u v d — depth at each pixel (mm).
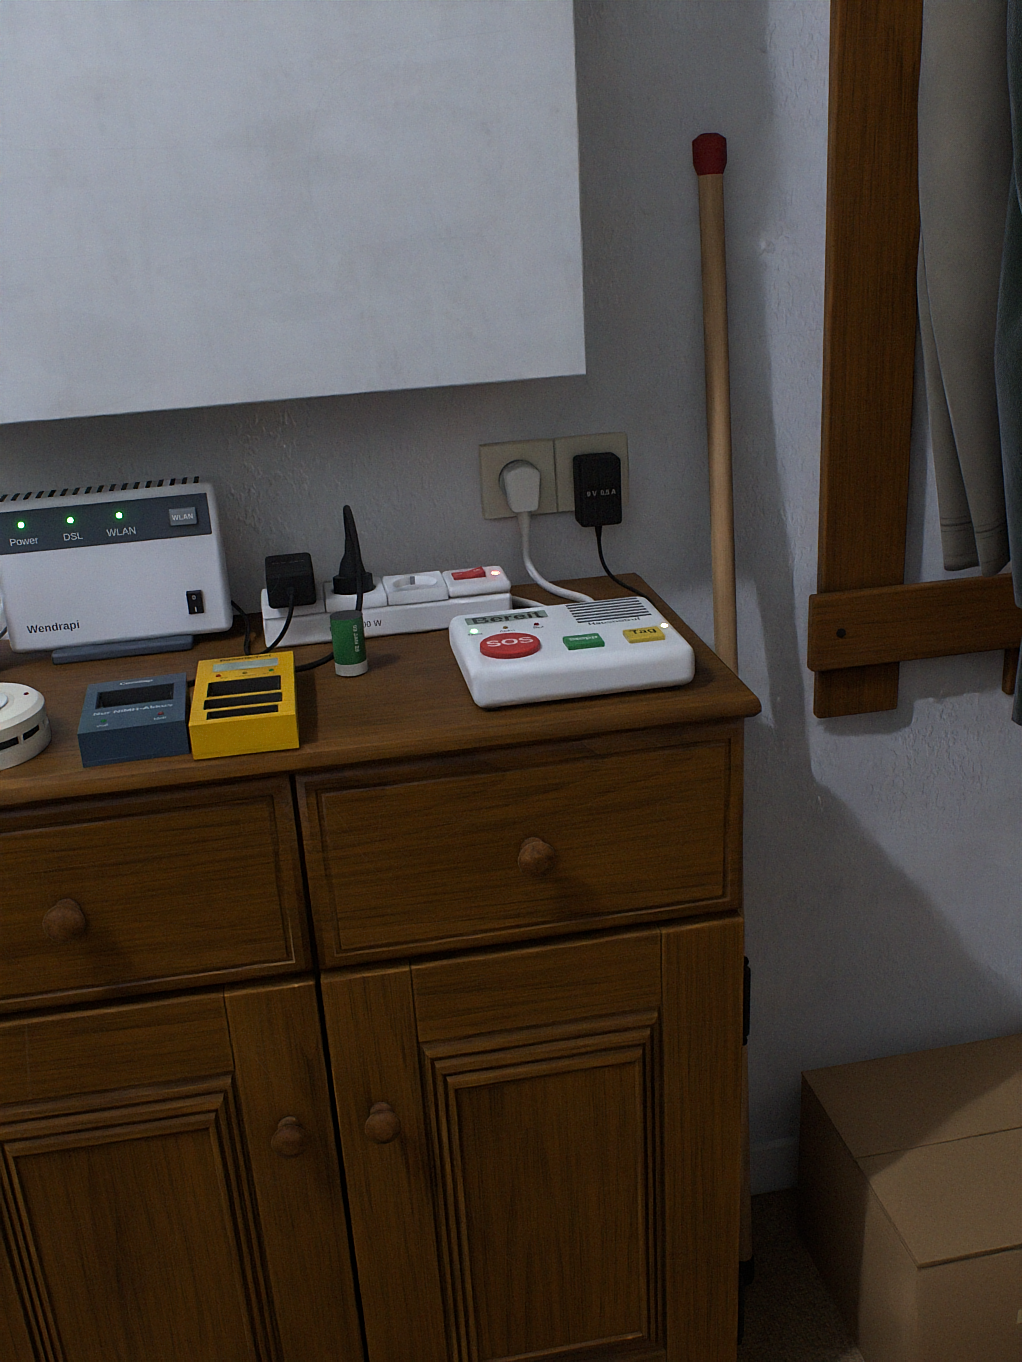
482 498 1259
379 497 1251
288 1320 1141
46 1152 1030
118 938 988
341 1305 1146
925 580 1381
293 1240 1112
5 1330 1093
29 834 947
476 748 975
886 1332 1309
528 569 1261
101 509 1116
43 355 1020
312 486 1236
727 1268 1210
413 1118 1091
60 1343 1094
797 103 1193
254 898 996
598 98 1162
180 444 1202
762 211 1221
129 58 960
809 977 1531
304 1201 1100
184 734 947
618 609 1087
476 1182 1114
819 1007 1548
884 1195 1296
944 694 1433
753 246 1231
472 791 997
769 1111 1589
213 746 941
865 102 1186
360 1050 1059
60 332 1016
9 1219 1052
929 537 1365
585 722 983
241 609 1184
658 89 1168
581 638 1015
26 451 1180
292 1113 1068
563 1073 1090
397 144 1013
